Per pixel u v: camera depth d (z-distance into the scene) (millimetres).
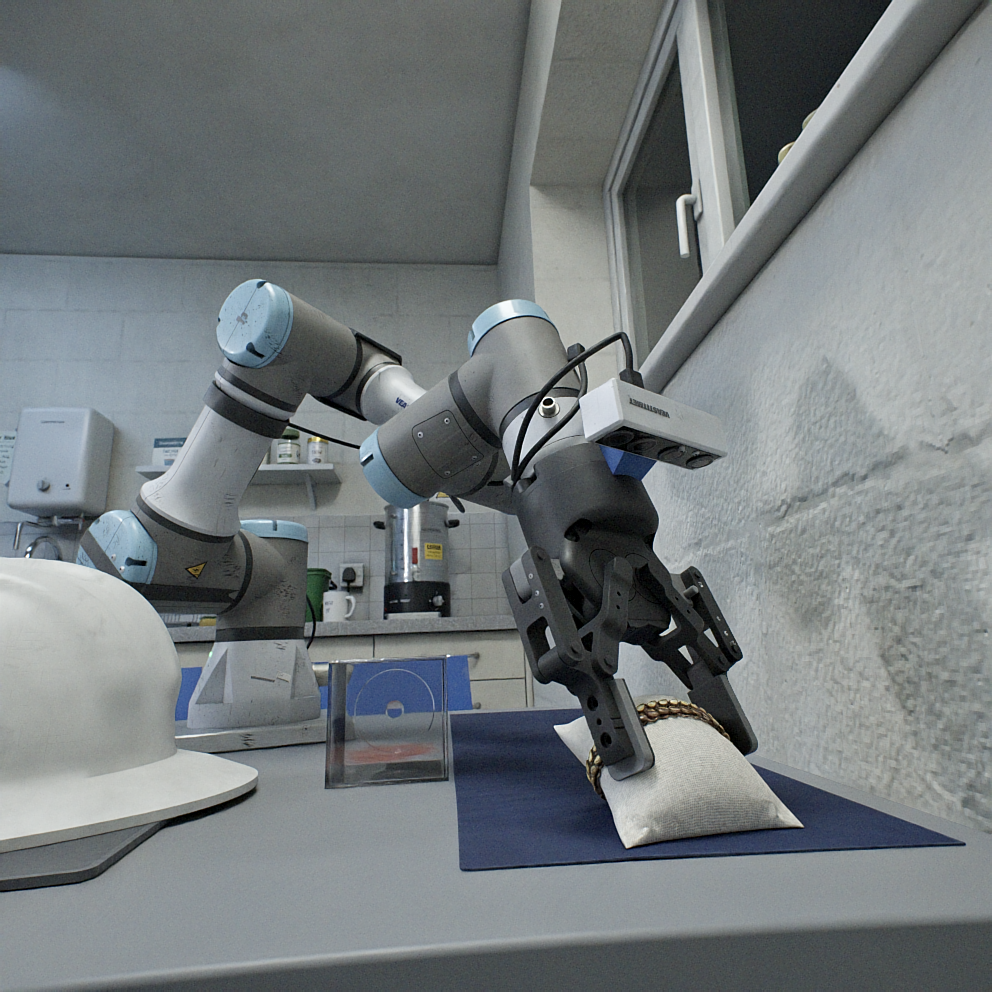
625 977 187
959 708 338
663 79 1435
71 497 2382
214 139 2213
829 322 441
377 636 1972
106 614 371
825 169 426
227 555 634
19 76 1975
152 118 2126
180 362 2739
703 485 655
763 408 531
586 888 223
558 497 349
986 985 194
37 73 1966
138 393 2693
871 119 388
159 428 2664
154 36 1857
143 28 1835
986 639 321
